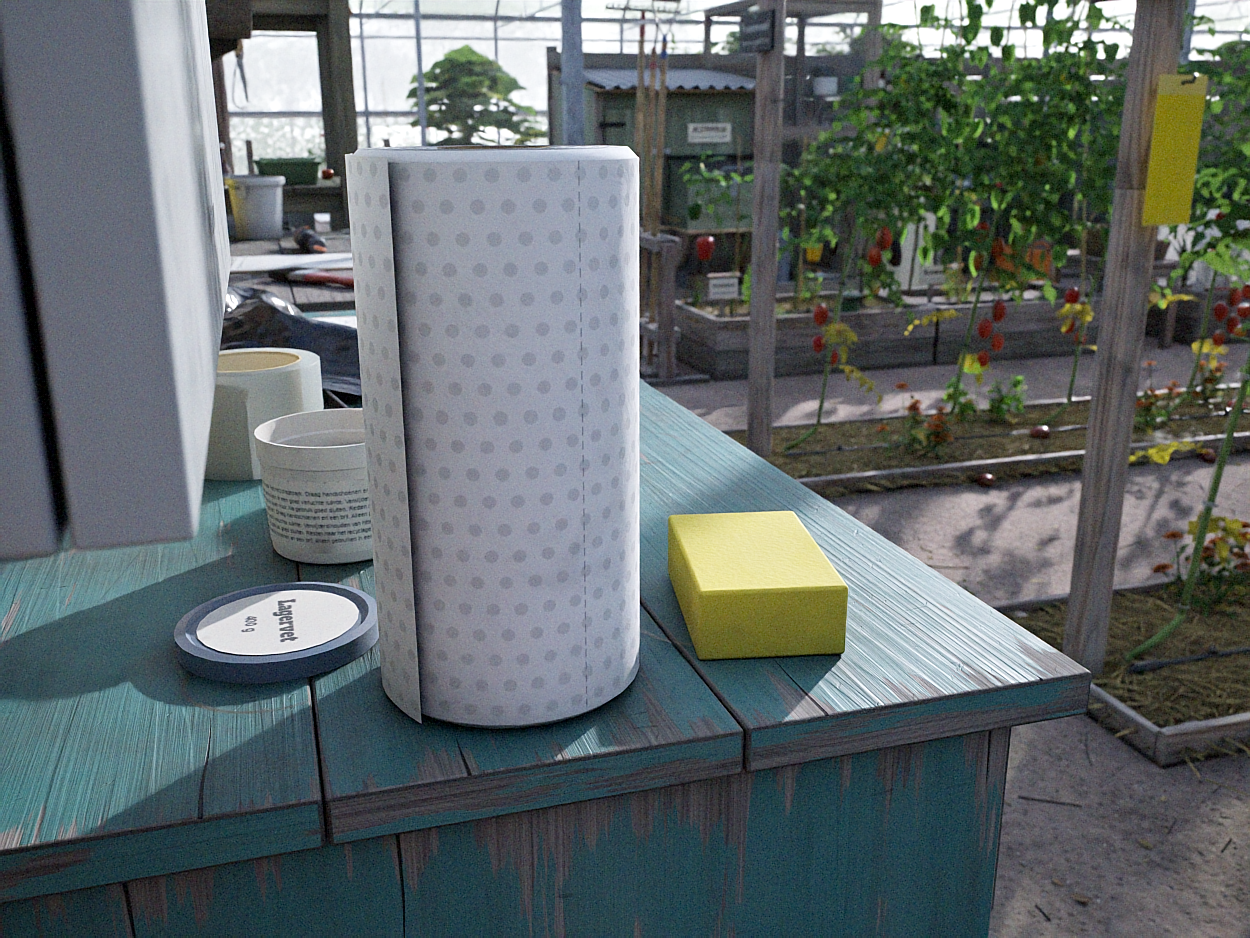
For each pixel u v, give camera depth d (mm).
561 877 485
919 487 3676
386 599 482
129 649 554
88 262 185
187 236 256
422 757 459
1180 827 1905
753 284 3665
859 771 516
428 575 461
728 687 513
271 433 691
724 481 807
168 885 435
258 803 427
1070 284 8188
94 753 462
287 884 449
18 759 458
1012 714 518
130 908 433
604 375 451
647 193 5230
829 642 540
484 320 425
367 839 441
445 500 447
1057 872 1793
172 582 634
